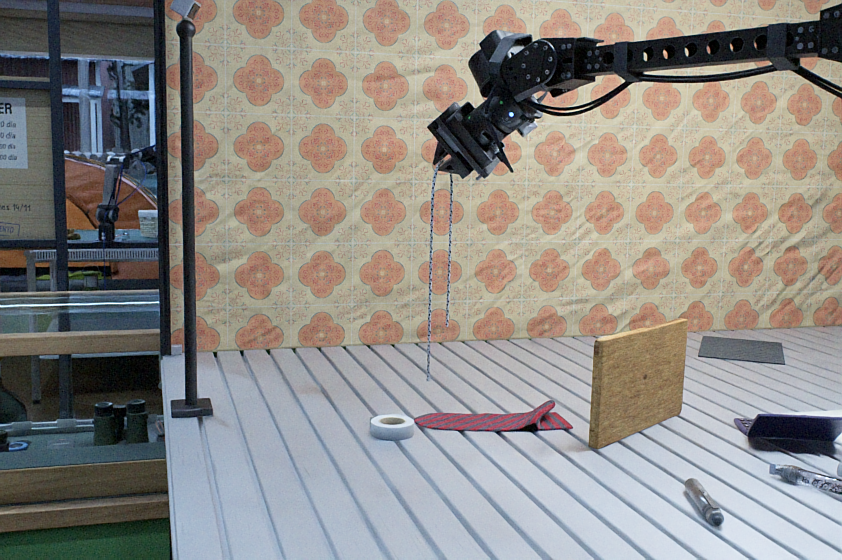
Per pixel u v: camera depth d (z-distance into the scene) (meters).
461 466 1.163
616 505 1.044
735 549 0.949
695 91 1.981
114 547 1.887
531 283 1.937
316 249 1.791
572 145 1.916
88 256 4.399
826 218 2.133
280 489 1.068
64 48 6.087
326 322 1.819
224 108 1.699
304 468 1.139
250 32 1.692
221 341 1.764
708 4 1.958
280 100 1.727
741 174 2.047
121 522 1.883
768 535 0.976
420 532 0.983
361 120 1.778
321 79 1.743
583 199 1.943
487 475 1.130
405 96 1.796
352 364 1.686
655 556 0.915
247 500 1.032
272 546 0.917
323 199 1.780
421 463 1.167
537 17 1.851
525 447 1.240
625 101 1.936
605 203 1.959
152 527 1.903
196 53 1.670
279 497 1.043
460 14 1.803
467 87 1.830
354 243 1.811
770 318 2.130
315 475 1.116
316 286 1.802
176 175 1.692
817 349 1.916
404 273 1.851
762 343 1.948
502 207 1.891
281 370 1.637
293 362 1.690
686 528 0.985
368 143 1.789
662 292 2.034
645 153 1.969
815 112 2.079
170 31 1.651
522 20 1.842
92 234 5.100
